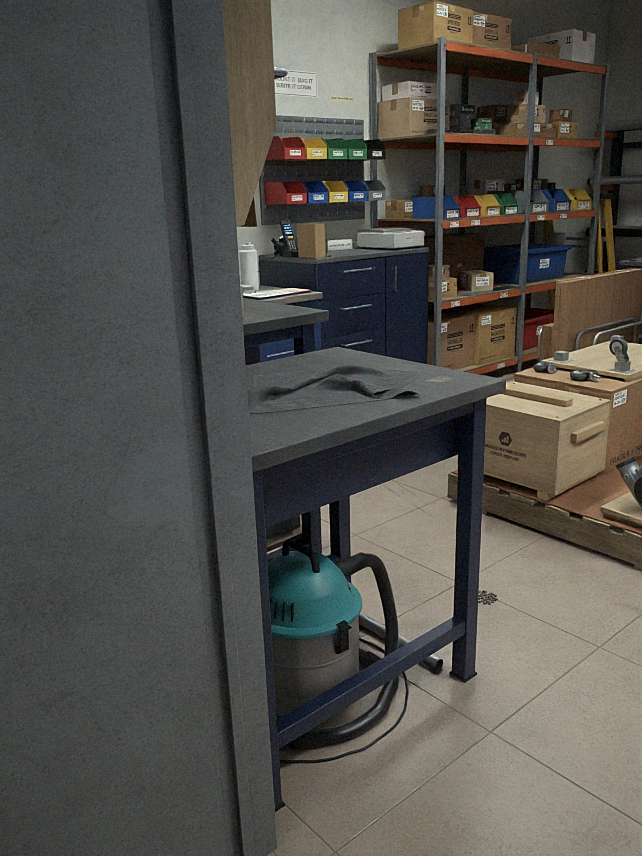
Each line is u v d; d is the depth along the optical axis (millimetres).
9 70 782
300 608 1688
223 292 1071
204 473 1120
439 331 4390
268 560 2189
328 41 4083
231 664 1226
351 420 1410
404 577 2425
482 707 1803
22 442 882
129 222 904
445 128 4156
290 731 1503
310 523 2264
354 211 4458
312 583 1707
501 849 1410
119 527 991
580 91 5741
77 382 908
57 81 814
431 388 1618
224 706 1253
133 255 917
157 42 925
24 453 887
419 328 4342
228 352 1100
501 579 2392
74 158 845
